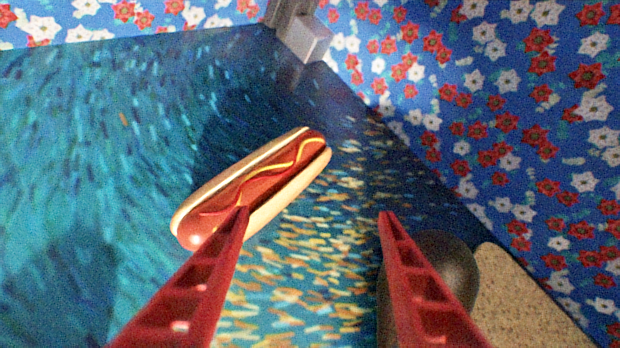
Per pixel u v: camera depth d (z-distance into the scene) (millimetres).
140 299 175
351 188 291
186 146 243
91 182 199
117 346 59
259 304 200
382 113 372
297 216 249
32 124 204
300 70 362
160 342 61
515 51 264
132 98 247
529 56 259
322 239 247
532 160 289
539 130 276
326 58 392
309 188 270
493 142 304
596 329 311
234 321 189
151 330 61
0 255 161
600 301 299
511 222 324
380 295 211
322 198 270
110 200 198
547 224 302
